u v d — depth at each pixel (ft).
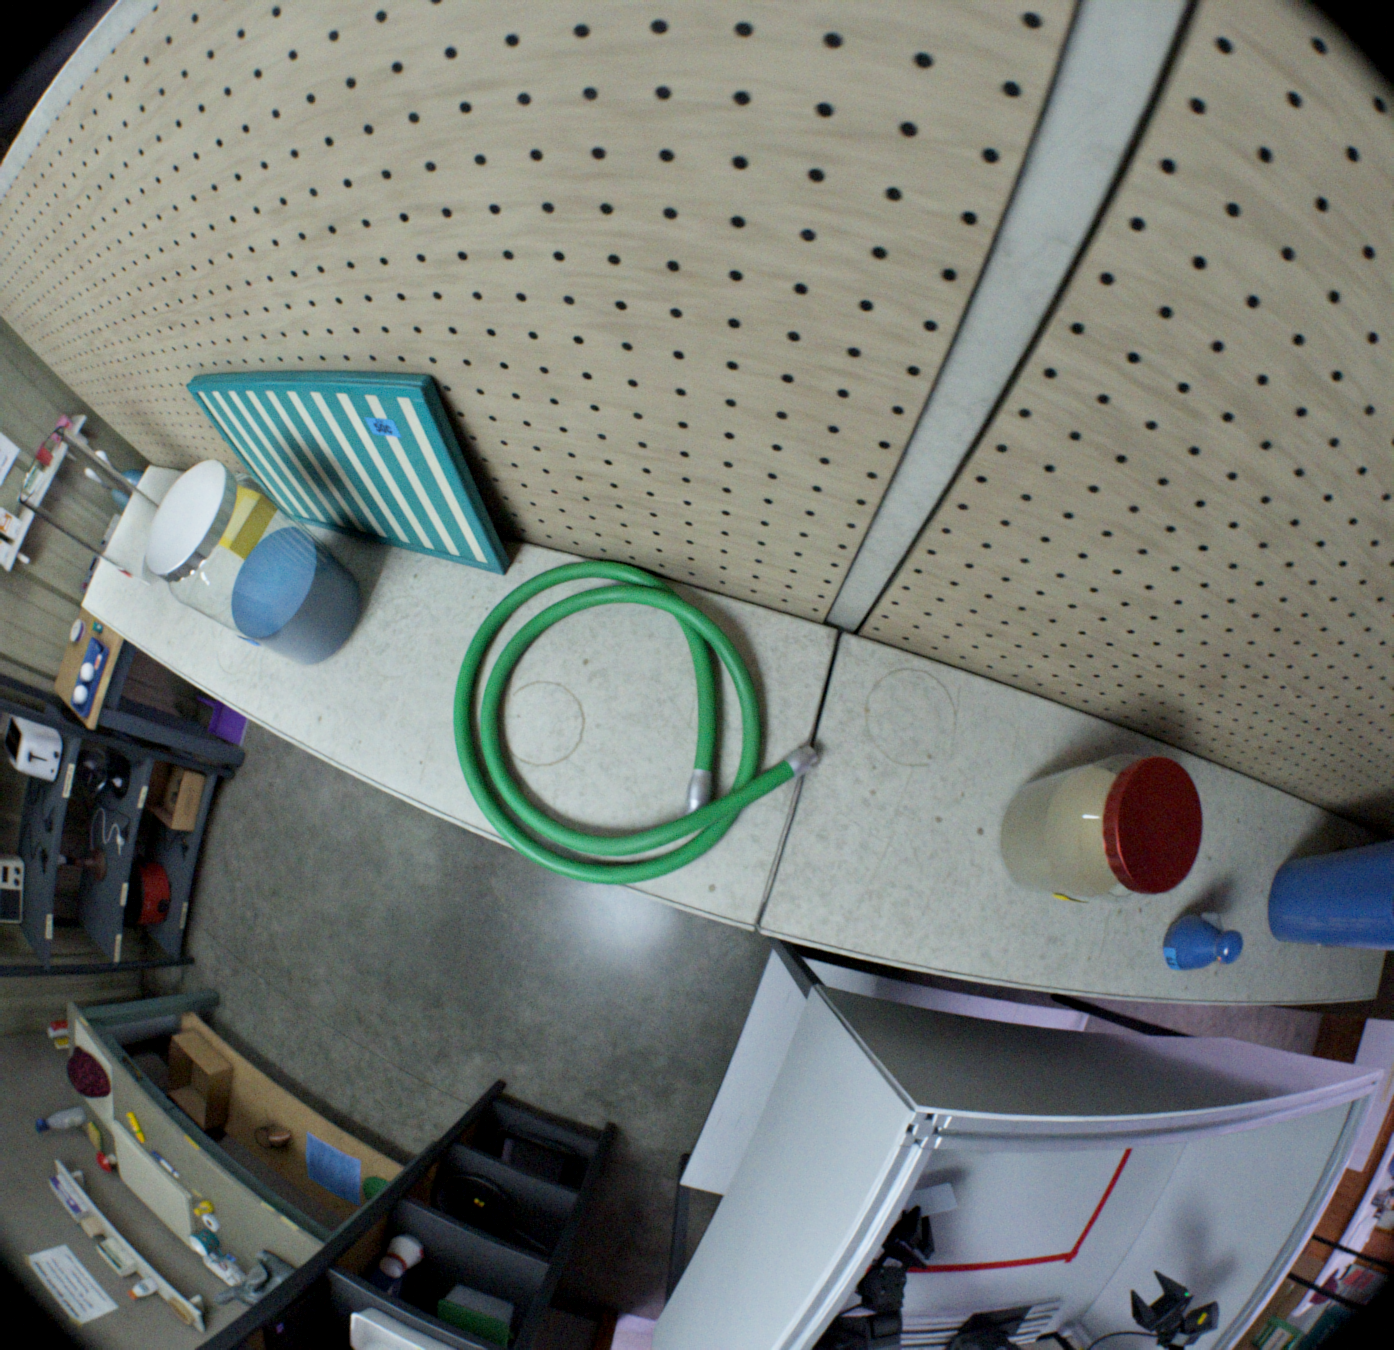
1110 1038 2.676
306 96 0.333
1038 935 1.264
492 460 1.215
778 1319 1.165
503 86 0.369
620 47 0.319
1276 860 1.256
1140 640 1.008
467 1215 3.576
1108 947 1.238
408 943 5.810
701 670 1.428
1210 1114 1.192
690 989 5.702
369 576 1.576
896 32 0.247
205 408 1.103
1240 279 0.297
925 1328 2.061
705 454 0.995
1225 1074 1.657
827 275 0.563
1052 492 0.759
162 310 0.755
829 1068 2.185
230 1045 5.215
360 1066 5.311
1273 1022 4.872
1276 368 0.353
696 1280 2.173
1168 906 1.255
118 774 4.517
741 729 1.435
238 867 5.993
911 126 0.343
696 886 1.331
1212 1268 1.208
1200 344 0.402
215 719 6.491
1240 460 0.501
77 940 4.096
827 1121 1.893
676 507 1.202
